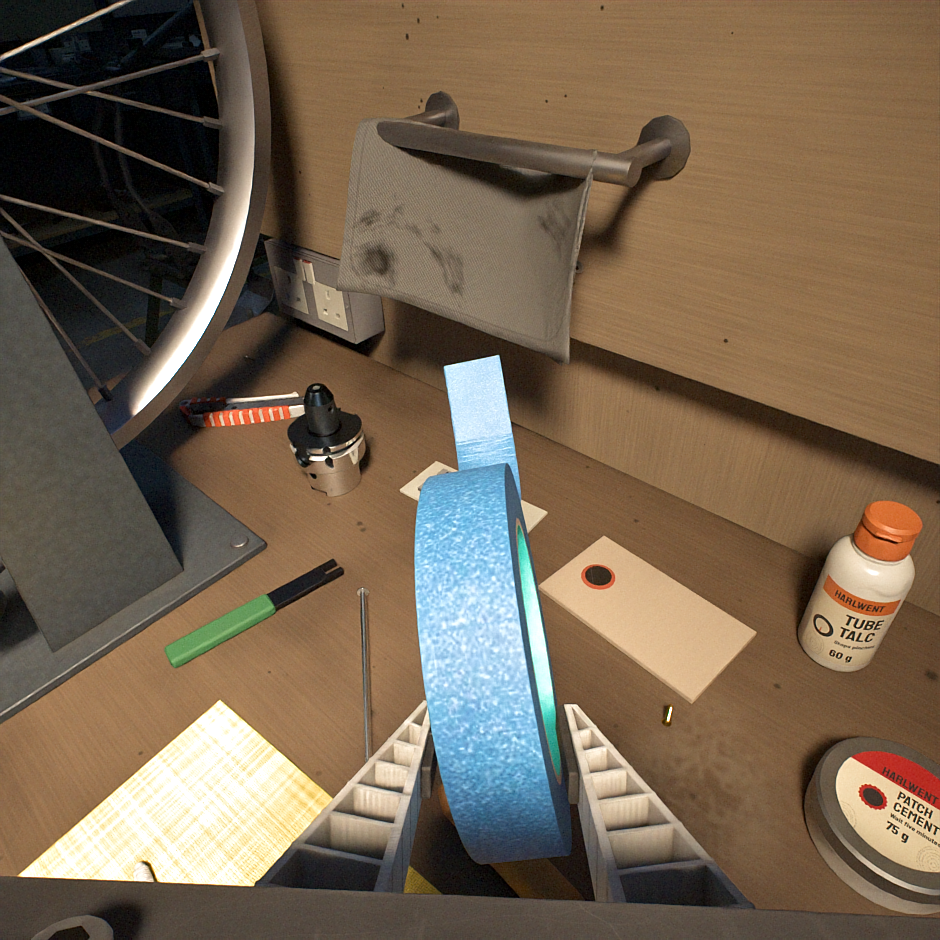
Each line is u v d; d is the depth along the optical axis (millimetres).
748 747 388
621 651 444
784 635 447
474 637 131
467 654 130
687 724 401
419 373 766
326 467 552
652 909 54
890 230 351
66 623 453
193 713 422
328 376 748
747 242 404
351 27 533
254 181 537
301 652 455
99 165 2018
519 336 464
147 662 455
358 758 394
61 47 3436
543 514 548
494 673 129
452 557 140
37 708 430
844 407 413
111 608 475
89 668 453
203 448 650
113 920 52
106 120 3778
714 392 515
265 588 503
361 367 761
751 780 373
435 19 476
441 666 131
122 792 382
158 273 2171
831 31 327
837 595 393
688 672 424
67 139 3675
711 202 407
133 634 471
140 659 457
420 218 492
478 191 467
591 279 495
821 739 389
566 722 150
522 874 321
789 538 533
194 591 497
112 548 457
